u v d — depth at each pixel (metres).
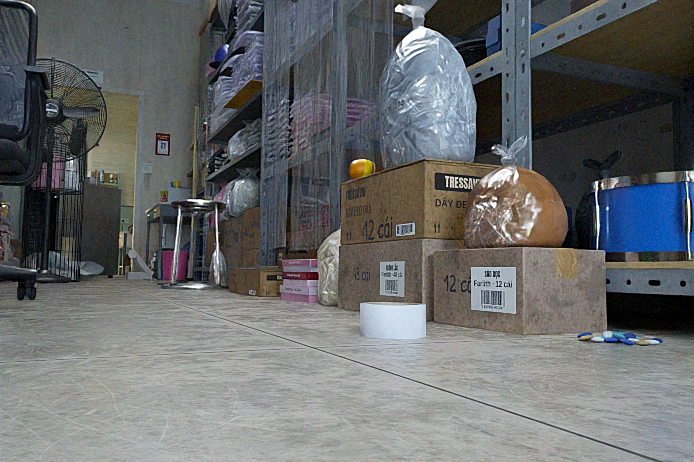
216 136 4.499
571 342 0.861
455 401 0.449
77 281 4.349
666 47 1.306
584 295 1.016
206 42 7.317
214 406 0.421
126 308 1.468
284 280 2.054
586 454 0.323
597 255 1.037
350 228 1.522
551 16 1.999
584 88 1.592
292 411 0.409
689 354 0.754
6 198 5.435
